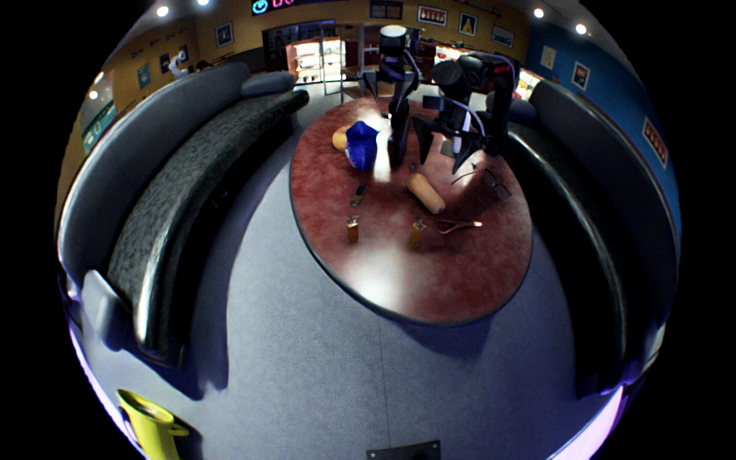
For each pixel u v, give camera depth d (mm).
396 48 372
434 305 447
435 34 4709
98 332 221
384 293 463
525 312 931
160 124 825
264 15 3683
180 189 796
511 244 541
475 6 3555
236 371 752
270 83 1399
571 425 440
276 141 1719
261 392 712
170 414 457
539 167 1038
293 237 1188
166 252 641
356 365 819
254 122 1203
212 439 499
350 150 626
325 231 555
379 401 727
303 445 585
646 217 451
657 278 289
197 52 3846
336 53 2544
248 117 1197
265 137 1775
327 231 555
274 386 737
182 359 699
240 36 4058
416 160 740
